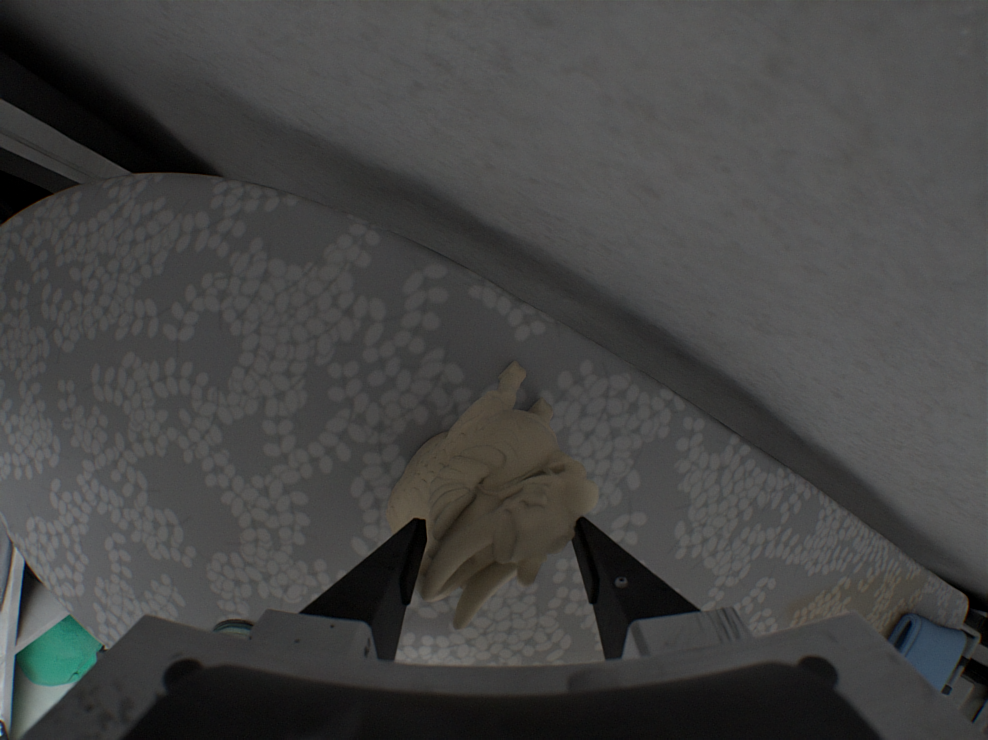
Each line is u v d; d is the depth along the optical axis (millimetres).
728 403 313
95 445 188
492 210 202
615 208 139
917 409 123
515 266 281
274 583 207
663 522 232
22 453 179
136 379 190
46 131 199
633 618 72
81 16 135
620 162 111
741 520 240
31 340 177
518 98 104
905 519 291
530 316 214
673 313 204
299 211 196
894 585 275
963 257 57
